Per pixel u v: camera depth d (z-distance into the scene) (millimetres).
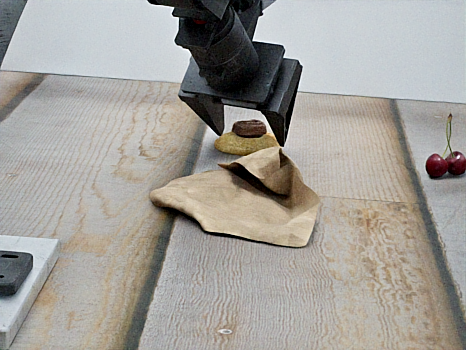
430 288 1115
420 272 1153
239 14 1467
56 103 1707
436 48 1856
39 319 992
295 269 1139
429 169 1461
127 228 1220
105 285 1071
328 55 1865
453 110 1824
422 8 1842
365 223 1283
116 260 1132
